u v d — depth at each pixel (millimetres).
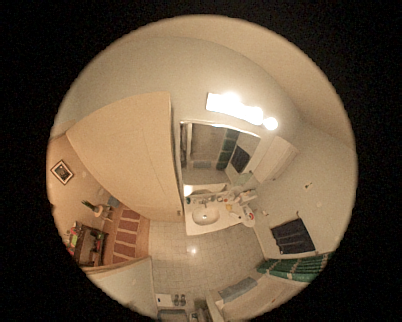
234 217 938
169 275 543
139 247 794
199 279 560
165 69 164
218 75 228
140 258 515
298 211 532
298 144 581
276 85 215
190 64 169
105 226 723
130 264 282
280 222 794
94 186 744
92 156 185
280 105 333
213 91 300
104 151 207
